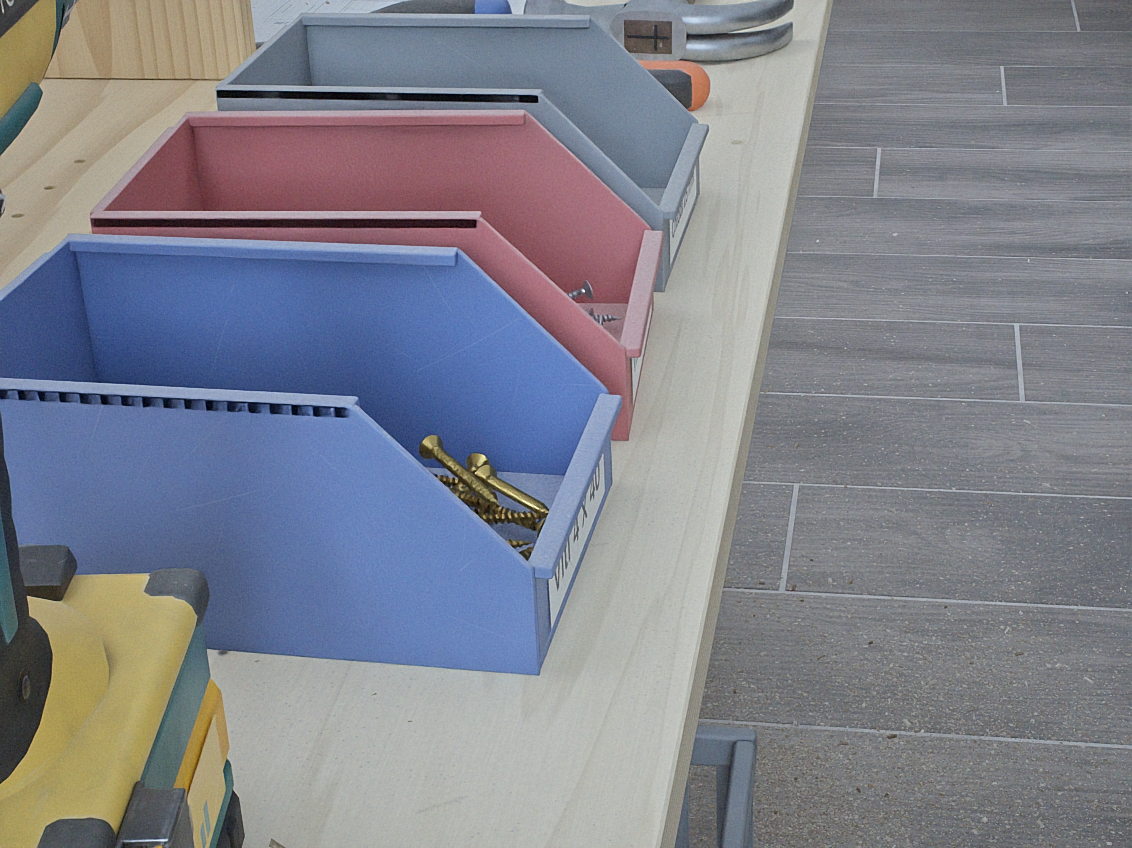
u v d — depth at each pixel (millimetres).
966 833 1254
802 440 1744
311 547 504
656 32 976
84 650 382
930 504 1632
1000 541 1574
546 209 701
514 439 597
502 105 707
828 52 2801
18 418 504
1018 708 1372
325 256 577
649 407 644
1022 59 2732
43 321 579
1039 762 1317
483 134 691
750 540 1592
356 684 508
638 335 619
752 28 1039
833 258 2117
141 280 598
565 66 803
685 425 631
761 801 1291
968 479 1668
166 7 919
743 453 637
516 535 567
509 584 497
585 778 469
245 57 925
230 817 436
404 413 600
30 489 513
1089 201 2239
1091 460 1689
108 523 513
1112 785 1291
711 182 832
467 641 507
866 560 1557
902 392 1821
